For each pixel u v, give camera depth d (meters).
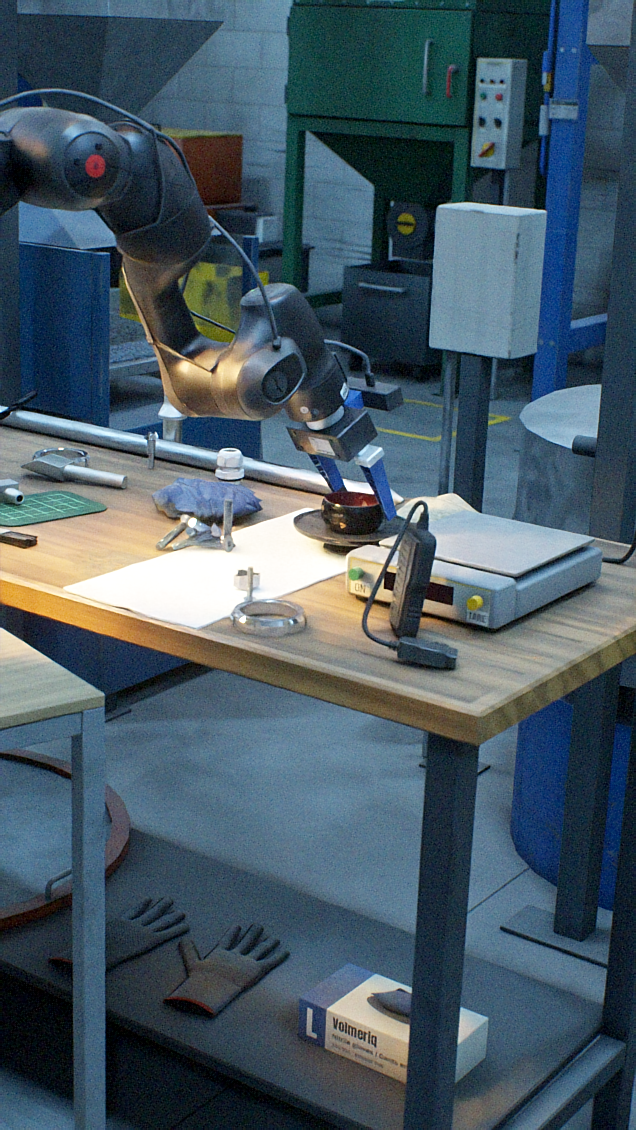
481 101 7.557
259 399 2.118
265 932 2.747
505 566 2.094
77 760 1.936
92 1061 2.046
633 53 2.707
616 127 8.514
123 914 2.773
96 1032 2.038
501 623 2.040
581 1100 2.411
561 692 1.955
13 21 3.683
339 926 2.775
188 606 2.090
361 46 7.822
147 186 1.950
